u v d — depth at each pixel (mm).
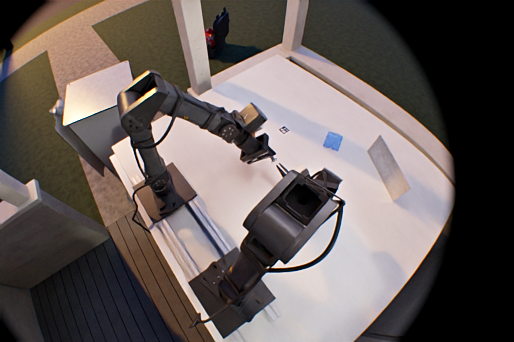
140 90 484
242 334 590
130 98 449
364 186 746
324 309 589
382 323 925
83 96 1243
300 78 1050
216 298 613
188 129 979
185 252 693
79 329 1423
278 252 301
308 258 663
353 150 820
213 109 534
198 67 1050
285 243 293
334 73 1176
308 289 622
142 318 1423
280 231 298
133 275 1570
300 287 628
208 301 612
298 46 1313
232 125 578
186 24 853
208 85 1171
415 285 968
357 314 567
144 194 806
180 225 769
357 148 822
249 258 358
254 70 1119
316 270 643
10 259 1218
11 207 1027
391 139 821
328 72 1185
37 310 1511
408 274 589
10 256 1204
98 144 1363
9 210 1020
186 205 803
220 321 583
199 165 879
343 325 561
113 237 1731
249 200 780
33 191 1054
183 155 913
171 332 1362
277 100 994
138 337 1367
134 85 457
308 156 834
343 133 864
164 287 1505
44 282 1616
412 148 789
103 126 1263
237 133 609
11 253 1194
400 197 707
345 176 774
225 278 469
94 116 1184
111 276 1584
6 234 1077
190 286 637
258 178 817
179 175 826
